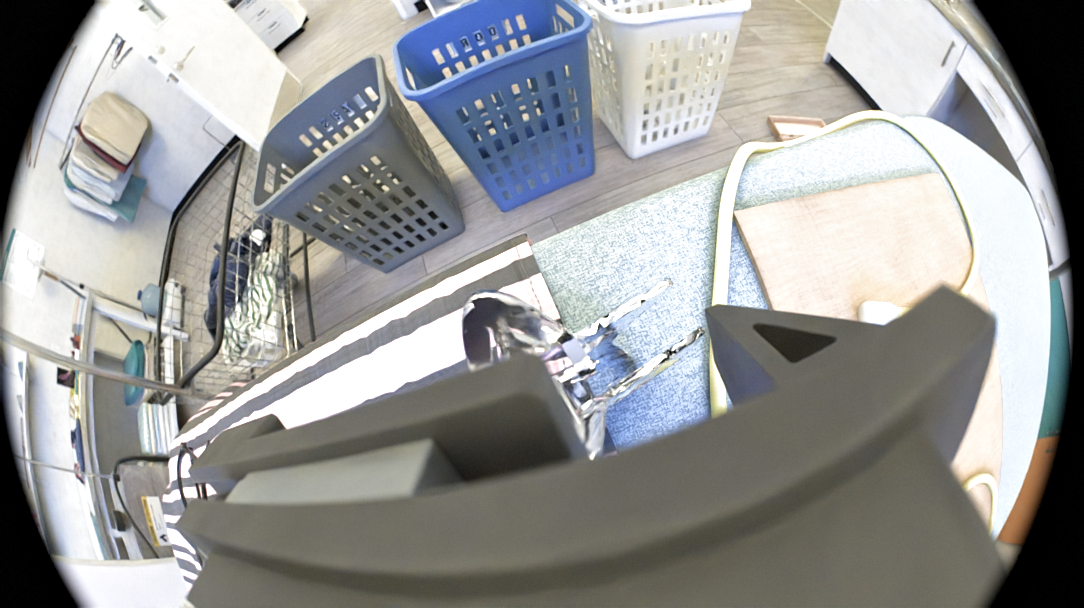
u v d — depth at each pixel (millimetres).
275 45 2260
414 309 162
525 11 751
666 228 147
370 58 712
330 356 167
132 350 1054
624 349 129
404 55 730
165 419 1152
